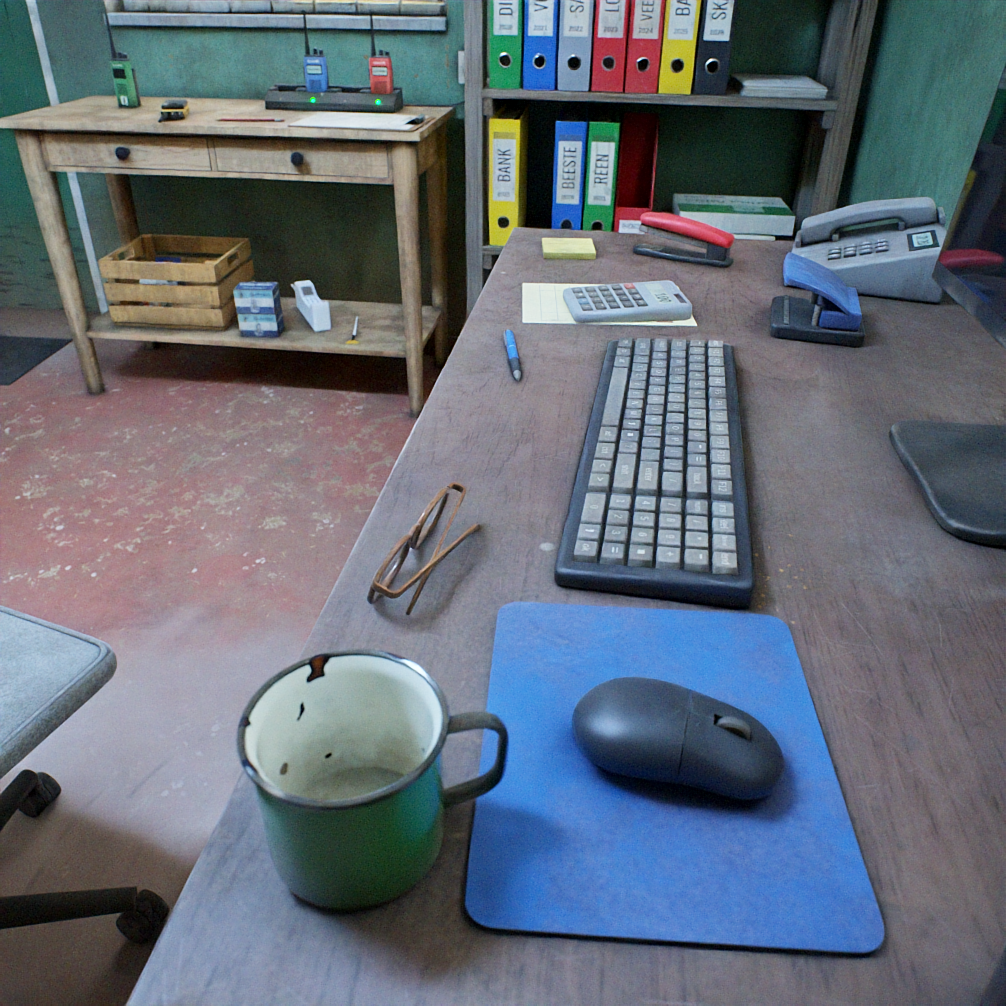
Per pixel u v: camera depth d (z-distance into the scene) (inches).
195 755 55.42
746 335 39.51
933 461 28.64
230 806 17.15
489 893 15.45
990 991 13.49
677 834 16.55
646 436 29.23
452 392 33.85
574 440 30.57
